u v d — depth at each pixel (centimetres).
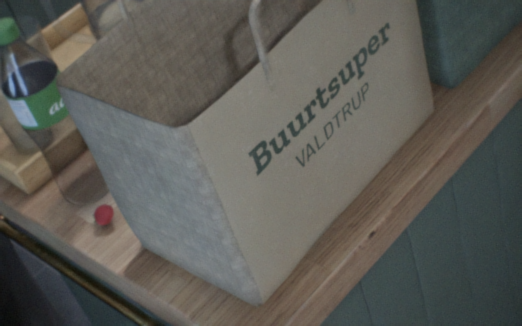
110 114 80.5
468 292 124.0
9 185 115.3
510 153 119.8
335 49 86.0
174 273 96.1
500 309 133.9
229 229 82.4
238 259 85.0
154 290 95.0
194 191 80.0
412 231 107.3
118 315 142.2
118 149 84.5
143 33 92.0
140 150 81.4
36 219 108.9
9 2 264.3
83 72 87.4
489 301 130.1
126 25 90.0
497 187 120.2
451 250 116.2
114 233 103.3
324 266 91.2
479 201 117.6
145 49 92.8
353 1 85.3
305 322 89.2
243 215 82.9
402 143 101.0
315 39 83.2
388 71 94.2
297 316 87.9
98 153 88.9
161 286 95.2
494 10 105.7
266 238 86.5
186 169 77.7
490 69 106.6
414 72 97.8
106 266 99.8
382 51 92.3
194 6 96.1
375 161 97.7
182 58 97.0
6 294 147.6
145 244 98.8
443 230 112.9
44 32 134.3
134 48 91.7
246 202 82.6
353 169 94.7
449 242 115.1
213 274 91.0
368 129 94.7
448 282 118.5
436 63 104.2
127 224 103.8
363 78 91.1
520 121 119.0
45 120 99.1
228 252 84.3
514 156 121.0
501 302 133.4
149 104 95.2
